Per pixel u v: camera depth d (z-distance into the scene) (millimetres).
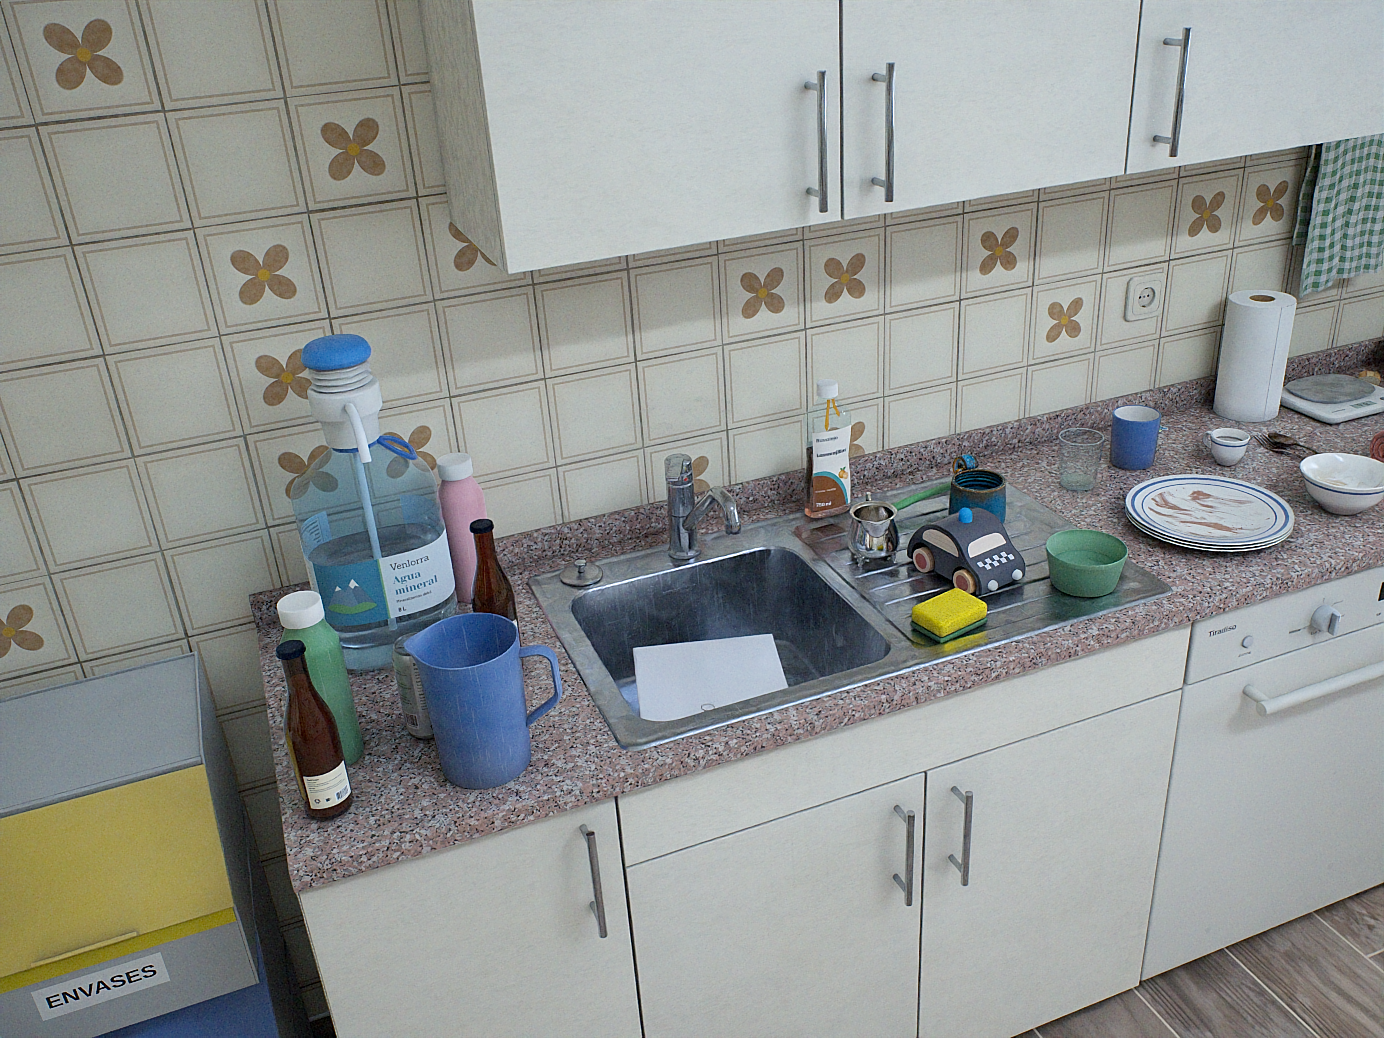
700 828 1583
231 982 1586
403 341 1770
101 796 1533
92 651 1785
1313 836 2132
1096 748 1814
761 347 1994
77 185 1536
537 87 1365
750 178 1503
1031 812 1818
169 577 1783
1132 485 2085
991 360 2178
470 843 1455
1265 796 2029
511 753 1458
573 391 1902
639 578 1902
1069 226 2123
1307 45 1735
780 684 1727
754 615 2002
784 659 1977
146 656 1818
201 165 1579
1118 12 1600
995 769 1750
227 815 1693
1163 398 2341
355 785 1486
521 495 1941
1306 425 2263
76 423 1650
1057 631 1693
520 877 1505
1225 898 2108
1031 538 1946
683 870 1602
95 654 1788
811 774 1618
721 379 1990
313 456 1790
